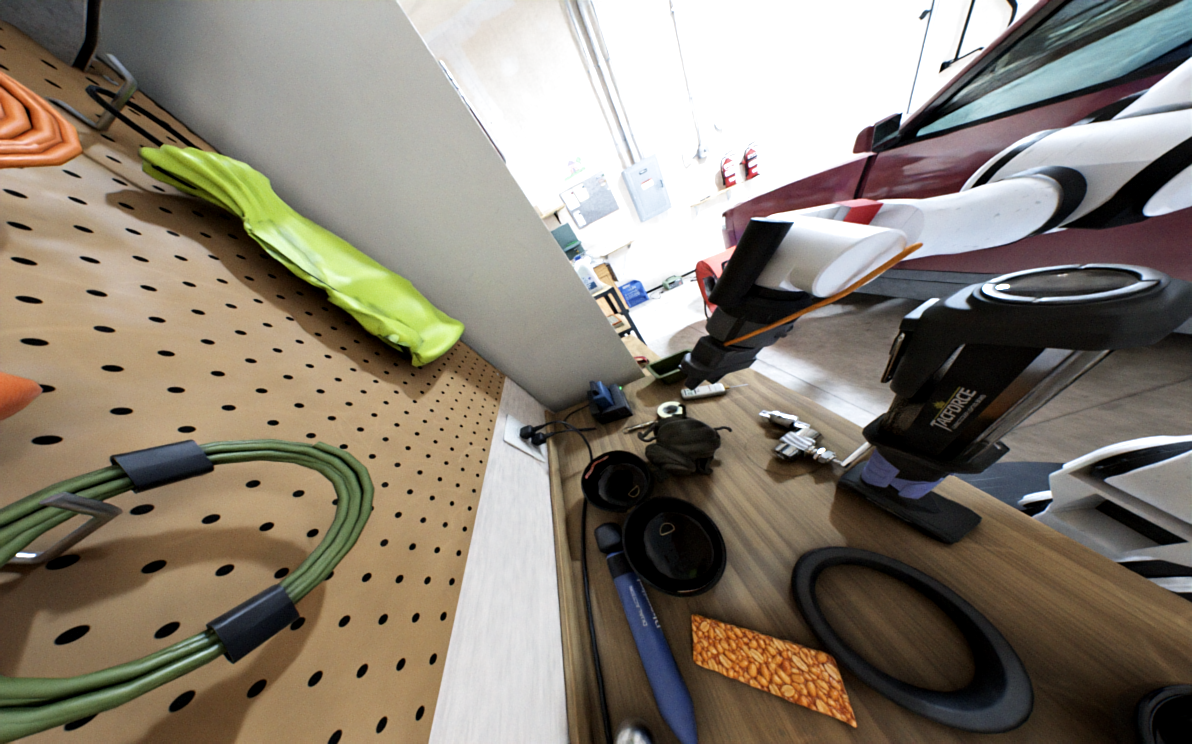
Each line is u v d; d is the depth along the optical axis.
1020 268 0.897
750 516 0.332
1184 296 0.083
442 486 0.267
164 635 0.108
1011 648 0.181
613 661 0.279
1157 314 0.083
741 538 0.318
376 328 0.277
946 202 0.210
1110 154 0.197
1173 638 0.174
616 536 0.355
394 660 0.160
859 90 2.552
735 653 0.241
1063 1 0.636
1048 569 0.214
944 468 0.179
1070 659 0.183
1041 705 0.175
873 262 0.197
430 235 0.415
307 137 0.324
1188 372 0.800
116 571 0.108
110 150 0.206
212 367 0.175
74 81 0.216
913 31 2.332
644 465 0.402
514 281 0.486
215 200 0.221
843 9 2.122
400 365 0.327
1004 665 0.178
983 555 0.233
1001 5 2.252
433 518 0.238
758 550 0.302
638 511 0.356
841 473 0.328
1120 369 0.872
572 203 2.730
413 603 0.186
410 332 0.313
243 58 0.278
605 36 1.996
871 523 0.280
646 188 2.678
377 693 0.146
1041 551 0.222
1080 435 0.790
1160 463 0.339
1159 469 0.341
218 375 0.175
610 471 0.466
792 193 1.416
